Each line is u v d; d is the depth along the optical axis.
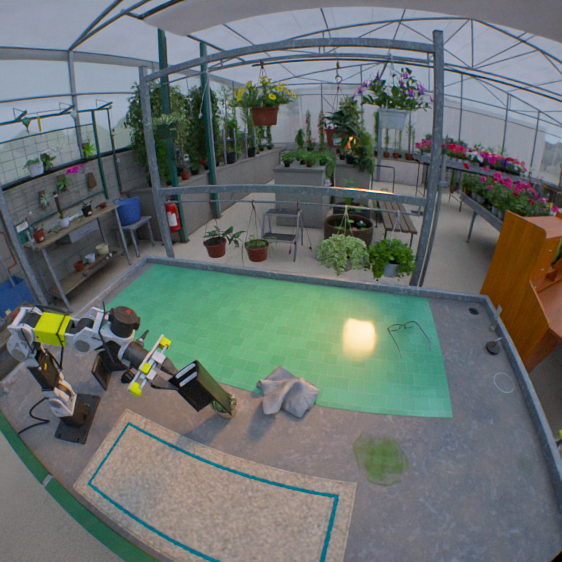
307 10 2.591
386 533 0.328
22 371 0.671
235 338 0.904
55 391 0.466
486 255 2.825
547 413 0.921
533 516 0.240
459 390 0.615
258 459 0.524
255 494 0.440
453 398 0.597
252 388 0.718
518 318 0.835
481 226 3.805
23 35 1.104
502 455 0.399
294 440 0.567
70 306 2.258
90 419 0.567
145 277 1.300
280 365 0.791
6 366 1.434
